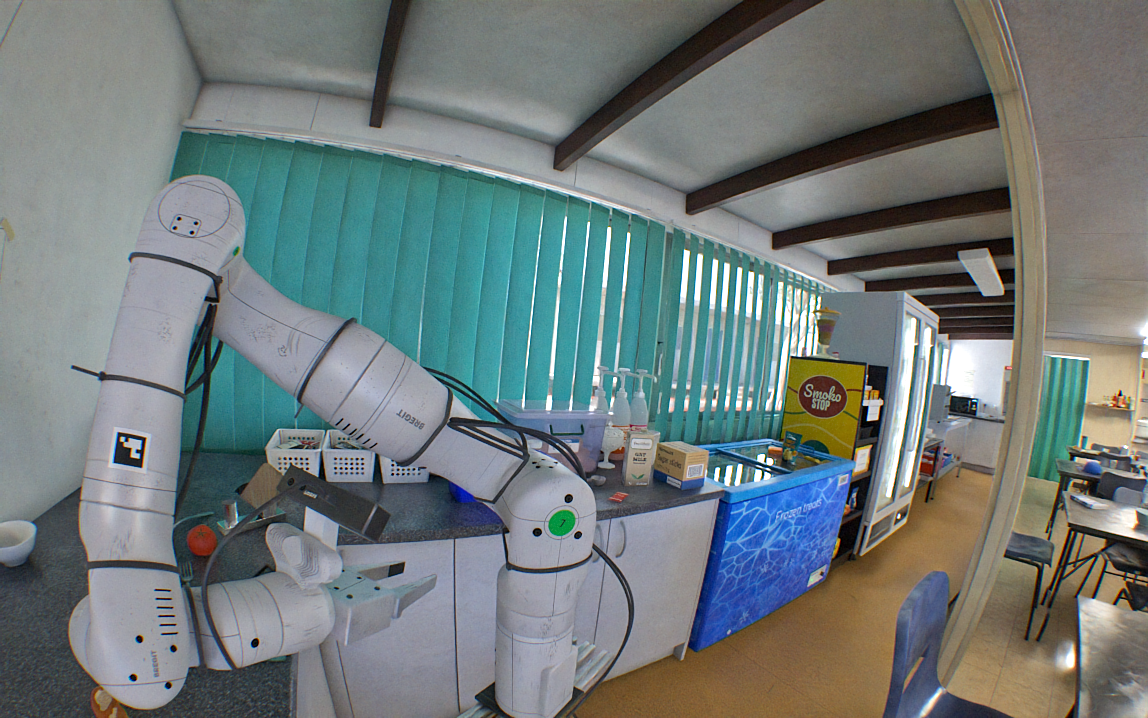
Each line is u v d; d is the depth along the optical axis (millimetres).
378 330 1454
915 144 1146
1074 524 1090
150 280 192
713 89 1273
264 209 1177
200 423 281
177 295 207
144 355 184
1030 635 1228
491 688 444
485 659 1063
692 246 2177
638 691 1340
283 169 1194
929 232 2113
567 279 1825
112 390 166
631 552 1298
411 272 1491
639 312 2060
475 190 1571
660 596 1400
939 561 2270
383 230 1415
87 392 662
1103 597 1251
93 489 142
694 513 1432
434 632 978
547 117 1557
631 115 1337
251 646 208
